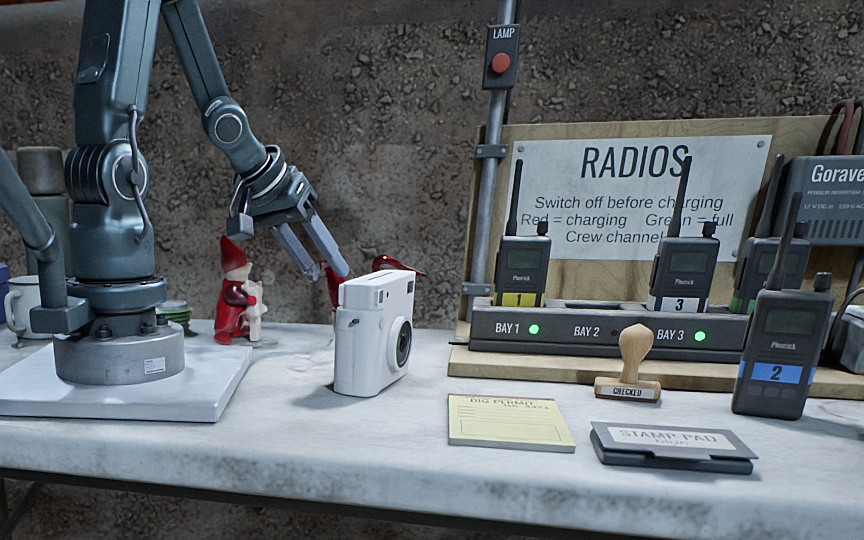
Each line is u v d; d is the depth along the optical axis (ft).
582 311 2.938
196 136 5.722
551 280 3.530
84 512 6.183
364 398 2.707
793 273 2.762
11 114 6.191
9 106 6.173
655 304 2.933
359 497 2.168
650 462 2.036
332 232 5.595
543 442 2.182
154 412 2.473
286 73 5.443
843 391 2.589
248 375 3.033
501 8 3.156
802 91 4.694
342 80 5.341
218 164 5.710
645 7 4.719
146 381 2.704
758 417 2.438
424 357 3.271
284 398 2.722
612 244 3.401
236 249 3.481
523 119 5.093
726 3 4.604
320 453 2.194
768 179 3.147
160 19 5.574
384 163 5.401
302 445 2.259
